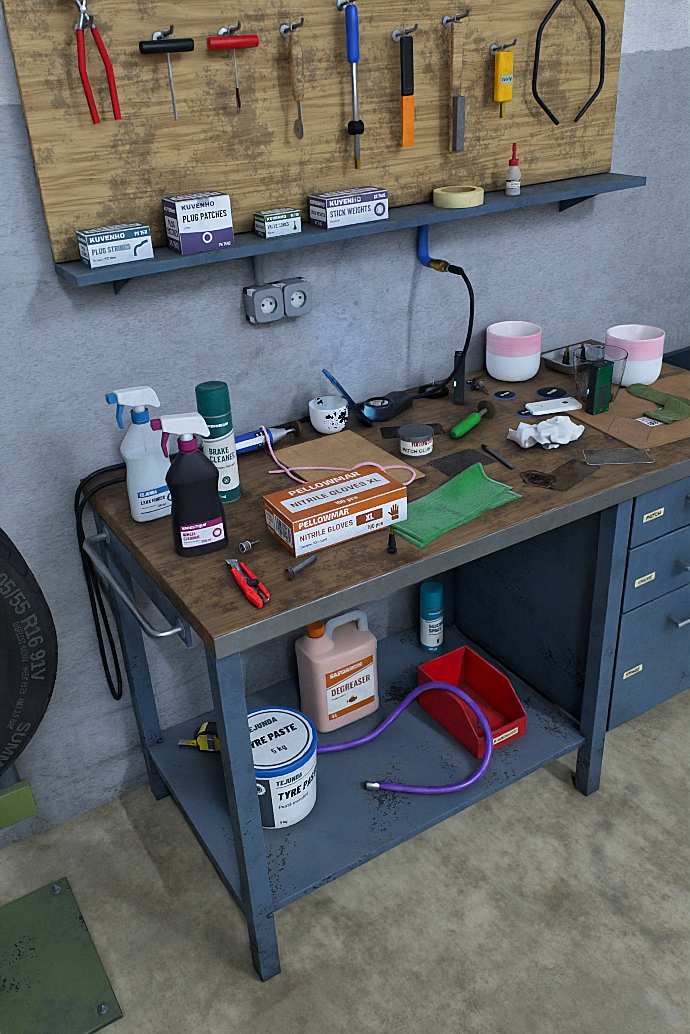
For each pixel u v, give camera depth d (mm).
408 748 2180
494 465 1884
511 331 2365
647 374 2197
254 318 1951
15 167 1630
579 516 1750
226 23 1677
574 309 2506
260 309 1941
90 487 1889
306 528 1579
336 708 2217
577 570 2096
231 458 1758
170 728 2286
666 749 2382
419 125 1971
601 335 2603
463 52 1958
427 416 2136
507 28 1992
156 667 2232
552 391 2228
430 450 1939
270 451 1973
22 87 1542
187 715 2344
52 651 1519
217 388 1691
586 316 2541
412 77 1868
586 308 2529
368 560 1575
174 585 1535
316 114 1838
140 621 1558
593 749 2181
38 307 1747
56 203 1643
